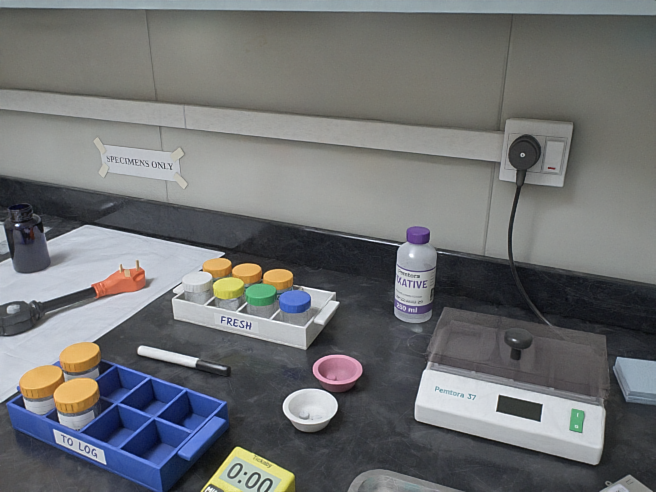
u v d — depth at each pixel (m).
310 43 0.885
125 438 0.620
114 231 1.165
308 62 0.897
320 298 0.867
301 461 0.594
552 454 0.603
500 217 0.862
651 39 0.703
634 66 0.721
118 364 0.750
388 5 0.618
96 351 0.670
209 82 0.984
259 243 1.043
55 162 1.211
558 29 0.740
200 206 1.092
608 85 0.740
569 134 0.750
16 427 0.636
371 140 0.881
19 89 1.175
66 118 1.152
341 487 0.563
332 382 0.679
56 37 1.086
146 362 0.754
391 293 0.925
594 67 0.739
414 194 0.905
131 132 1.096
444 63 0.814
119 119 1.071
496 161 0.816
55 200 1.226
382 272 0.959
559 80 0.762
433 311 0.873
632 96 0.734
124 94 1.069
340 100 0.898
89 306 0.887
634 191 0.773
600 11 0.541
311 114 0.928
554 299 0.854
